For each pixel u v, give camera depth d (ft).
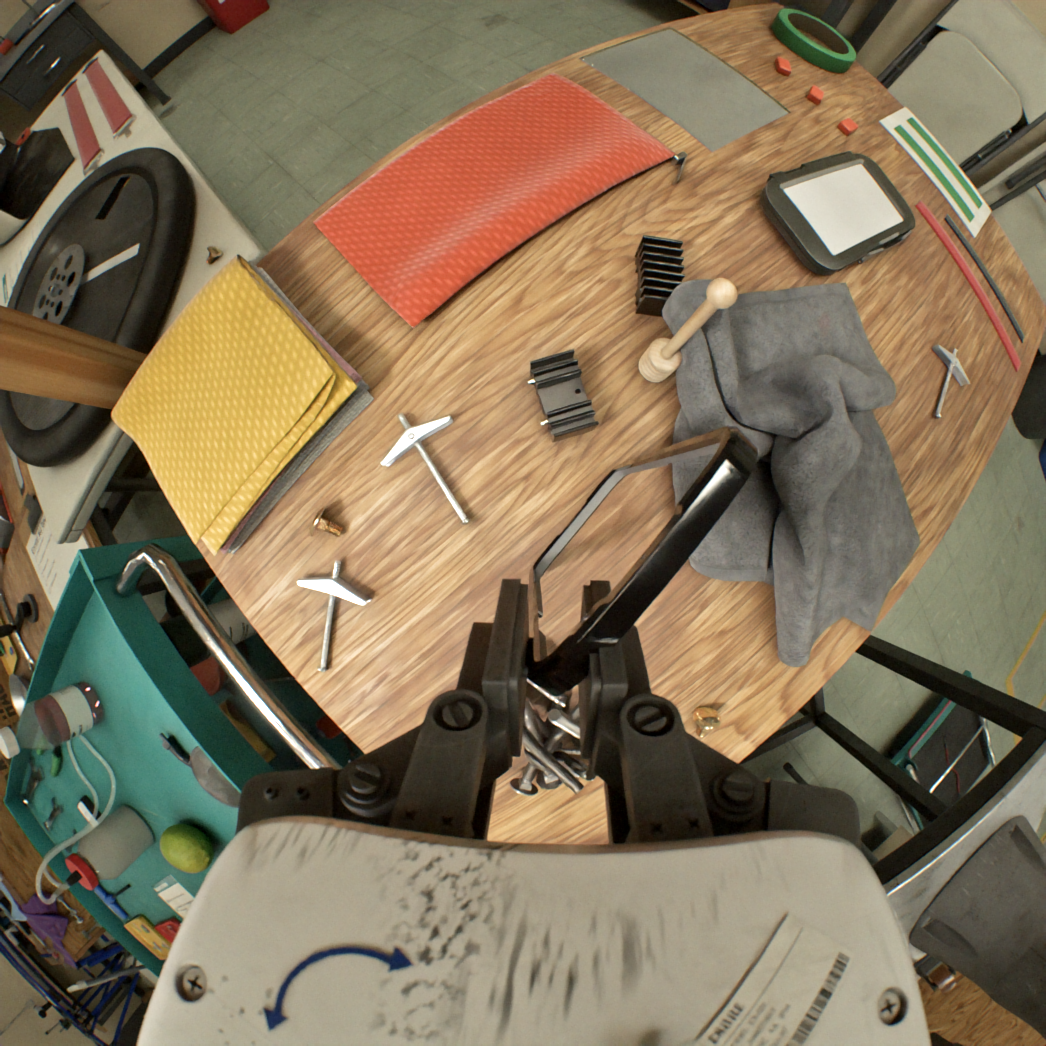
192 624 0.910
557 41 3.285
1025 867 0.512
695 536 0.283
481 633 0.343
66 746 1.061
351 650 0.849
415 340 0.814
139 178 1.020
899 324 0.777
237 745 0.976
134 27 2.109
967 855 0.750
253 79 3.376
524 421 0.817
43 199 1.134
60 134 1.096
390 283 0.789
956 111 1.610
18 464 1.616
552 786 0.780
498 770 0.268
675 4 3.158
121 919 1.145
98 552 0.918
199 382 0.733
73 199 1.013
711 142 0.767
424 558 0.835
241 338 0.723
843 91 0.728
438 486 0.828
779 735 3.198
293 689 2.020
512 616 0.322
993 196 2.087
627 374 0.807
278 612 0.850
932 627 3.527
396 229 0.796
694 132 0.766
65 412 1.075
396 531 0.834
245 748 0.993
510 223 0.739
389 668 0.849
